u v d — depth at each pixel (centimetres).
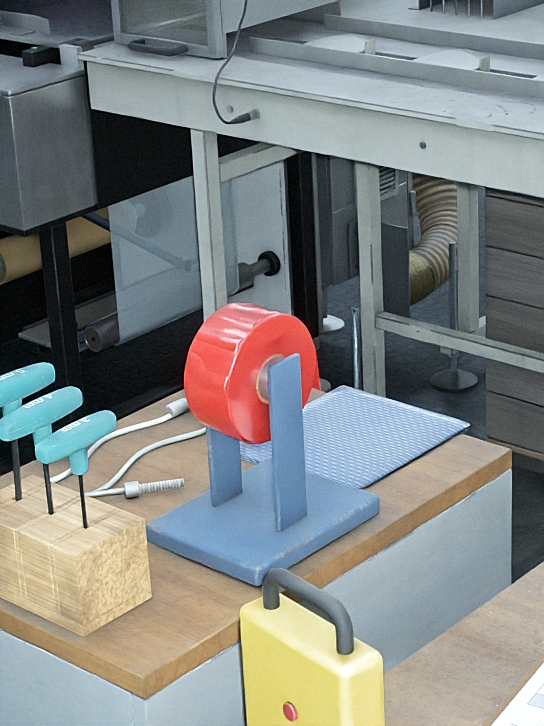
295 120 304.5
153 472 165.6
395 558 155.8
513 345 357.8
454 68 296.3
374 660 120.5
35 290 424.5
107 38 345.9
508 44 313.4
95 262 437.3
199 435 172.5
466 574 165.3
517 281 351.8
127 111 331.9
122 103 332.1
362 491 155.4
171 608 143.0
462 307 412.1
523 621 155.5
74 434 136.3
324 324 447.8
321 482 157.4
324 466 164.0
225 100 314.0
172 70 317.5
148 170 357.5
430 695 145.8
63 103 336.5
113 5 334.8
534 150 273.4
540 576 162.4
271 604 126.3
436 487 160.0
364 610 154.0
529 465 371.9
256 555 145.9
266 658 126.1
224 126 316.3
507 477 166.9
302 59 318.0
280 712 126.6
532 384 357.8
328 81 304.1
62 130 337.9
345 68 311.9
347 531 152.2
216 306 333.8
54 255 343.6
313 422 172.7
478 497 163.8
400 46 325.1
